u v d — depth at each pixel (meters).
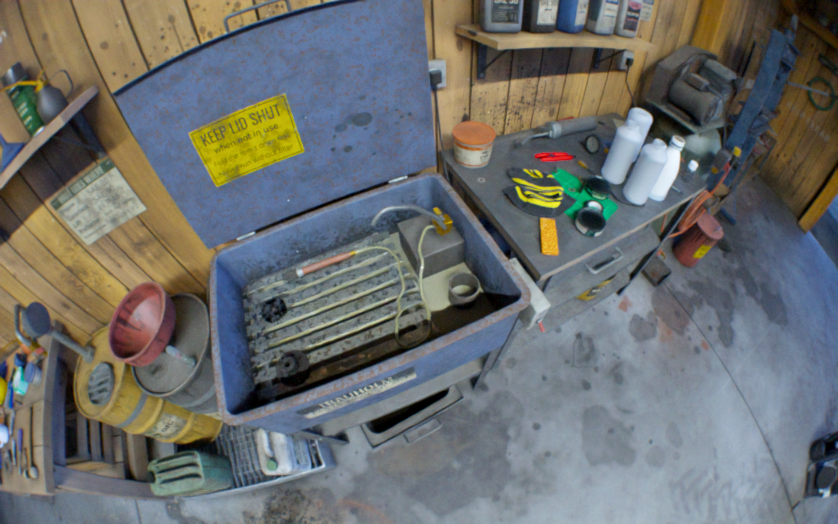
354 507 1.074
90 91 0.380
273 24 0.504
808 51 0.938
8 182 0.336
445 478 1.145
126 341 0.651
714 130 1.004
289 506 1.062
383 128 0.805
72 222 0.569
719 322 1.414
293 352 0.781
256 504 1.053
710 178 1.527
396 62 0.684
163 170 0.599
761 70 0.835
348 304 0.873
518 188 0.876
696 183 0.909
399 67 0.697
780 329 1.273
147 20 0.379
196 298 0.832
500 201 0.868
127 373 0.692
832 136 1.097
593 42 0.681
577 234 0.782
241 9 0.484
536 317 0.727
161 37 0.429
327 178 0.842
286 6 0.481
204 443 1.068
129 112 0.462
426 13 0.671
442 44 0.761
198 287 1.032
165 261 0.874
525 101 1.033
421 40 0.663
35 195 0.433
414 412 1.258
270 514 1.029
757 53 1.255
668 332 1.437
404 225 0.953
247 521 0.994
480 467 1.163
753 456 0.868
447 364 0.792
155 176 0.665
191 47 0.489
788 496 0.581
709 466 0.939
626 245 0.885
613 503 0.969
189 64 0.475
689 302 1.529
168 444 1.185
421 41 0.665
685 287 1.595
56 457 0.464
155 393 0.652
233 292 0.848
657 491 0.949
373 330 0.822
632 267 1.721
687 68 0.914
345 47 0.610
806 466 0.625
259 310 0.873
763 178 2.279
